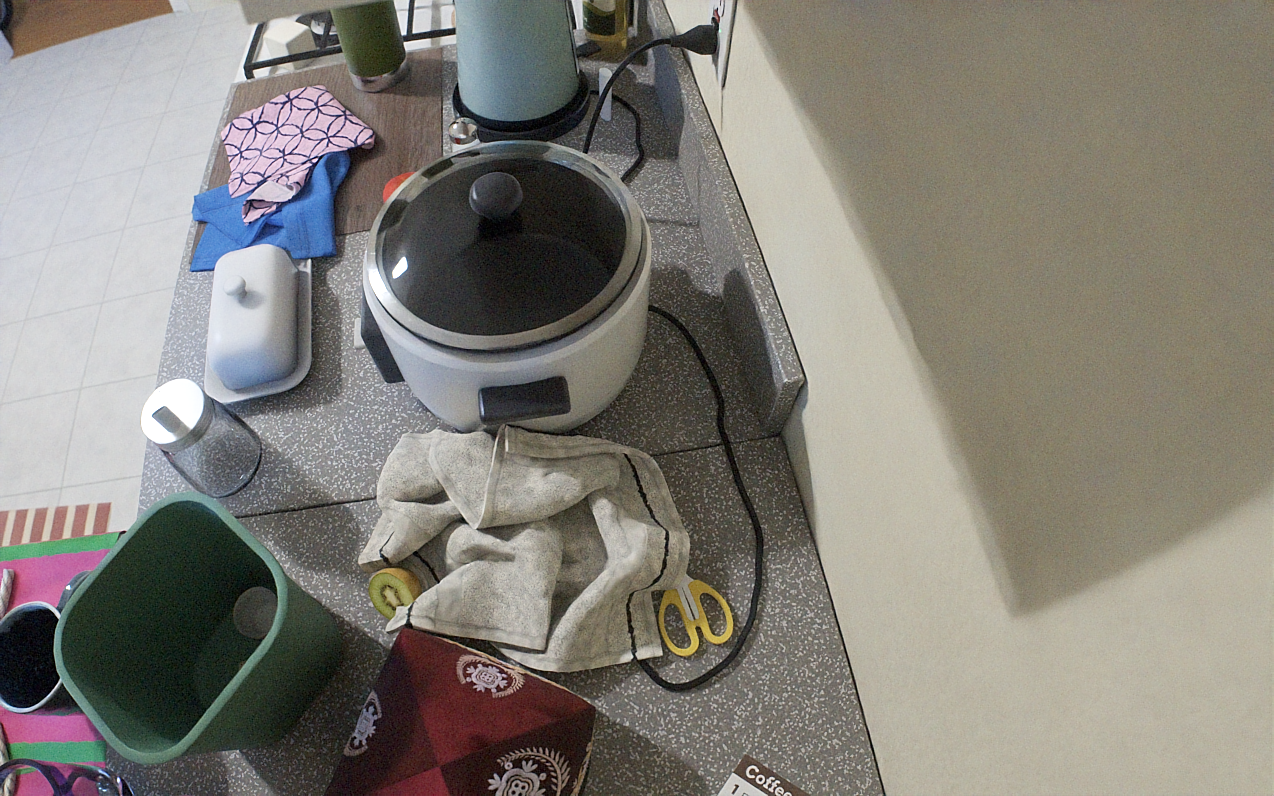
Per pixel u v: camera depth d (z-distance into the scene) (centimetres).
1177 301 20.3
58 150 212.0
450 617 53.2
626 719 53.3
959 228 32.9
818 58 44.9
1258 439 17.7
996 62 27.2
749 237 65.1
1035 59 24.8
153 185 202.7
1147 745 23.1
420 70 91.4
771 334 59.9
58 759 46.6
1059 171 25.0
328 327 69.8
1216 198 18.0
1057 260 26.2
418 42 101.6
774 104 54.7
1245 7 15.2
